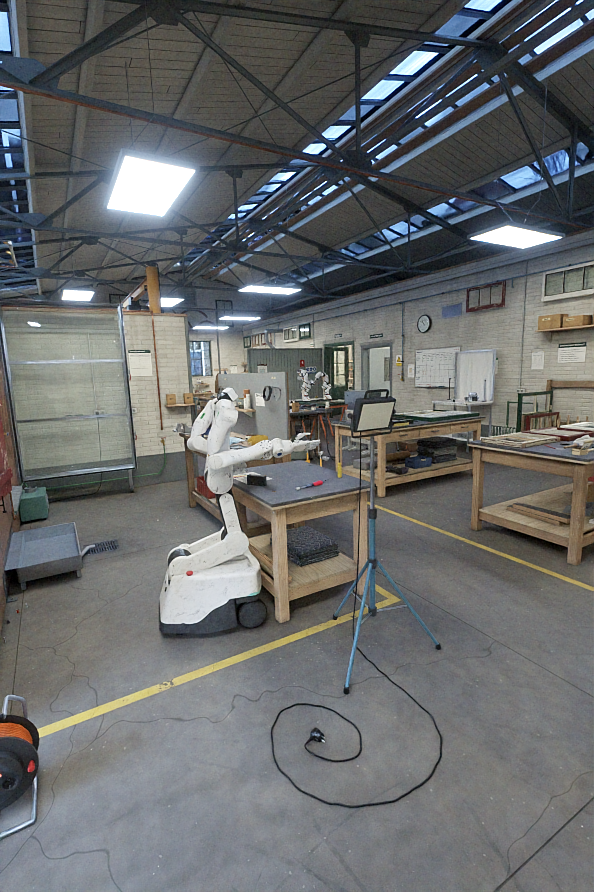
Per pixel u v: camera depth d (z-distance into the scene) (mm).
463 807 1544
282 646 2485
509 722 1905
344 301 11724
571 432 4190
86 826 1521
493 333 7973
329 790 1623
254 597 2607
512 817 1505
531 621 2649
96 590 3211
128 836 1483
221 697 2107
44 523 4749
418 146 7445
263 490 2820
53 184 6505
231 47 4384
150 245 11530
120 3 3518
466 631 2570
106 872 1377
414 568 3400
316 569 2951
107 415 5643
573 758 1722
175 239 11545
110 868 1388
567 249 6695
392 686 2144
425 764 1716
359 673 2243
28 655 2477
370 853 1407
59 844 1465
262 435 4119
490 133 6835
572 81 5672
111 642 2574
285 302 18594
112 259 12060
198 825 1512
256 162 7568
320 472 3270
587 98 5893
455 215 9504
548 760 1717
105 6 3512
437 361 9164
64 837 1486
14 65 3027
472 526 4163
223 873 1364
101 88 4536
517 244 5972
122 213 8513
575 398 6861
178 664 2358
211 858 1407
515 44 5161
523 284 7384
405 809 1544
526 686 2115
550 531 3511
